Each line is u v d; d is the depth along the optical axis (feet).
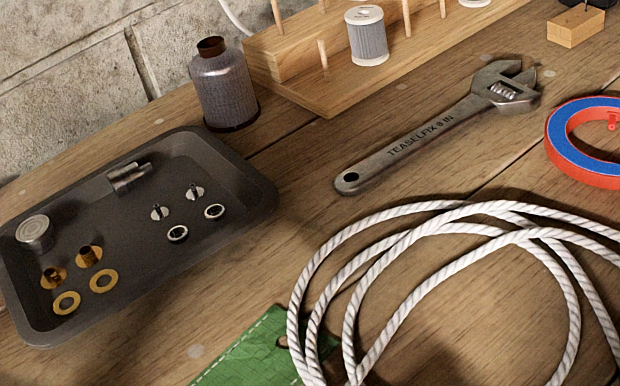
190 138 1.645
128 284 1.310
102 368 1.162
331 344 1.113
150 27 1.885
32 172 1.755
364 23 1.658
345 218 1.365
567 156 1.326
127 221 1.473
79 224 1.500
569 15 1.763
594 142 1.400
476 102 1.544
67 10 1.693
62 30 1.712
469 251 1.225
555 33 1.753
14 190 1.702
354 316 1.139
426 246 1.258
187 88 1.942
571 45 1.728
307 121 1.679
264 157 1.587
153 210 1.487
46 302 1.310
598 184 1.278
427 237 1.277
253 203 1.421
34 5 1.621
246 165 1.487
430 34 1.835
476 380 1.002
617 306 1.046
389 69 1.720
